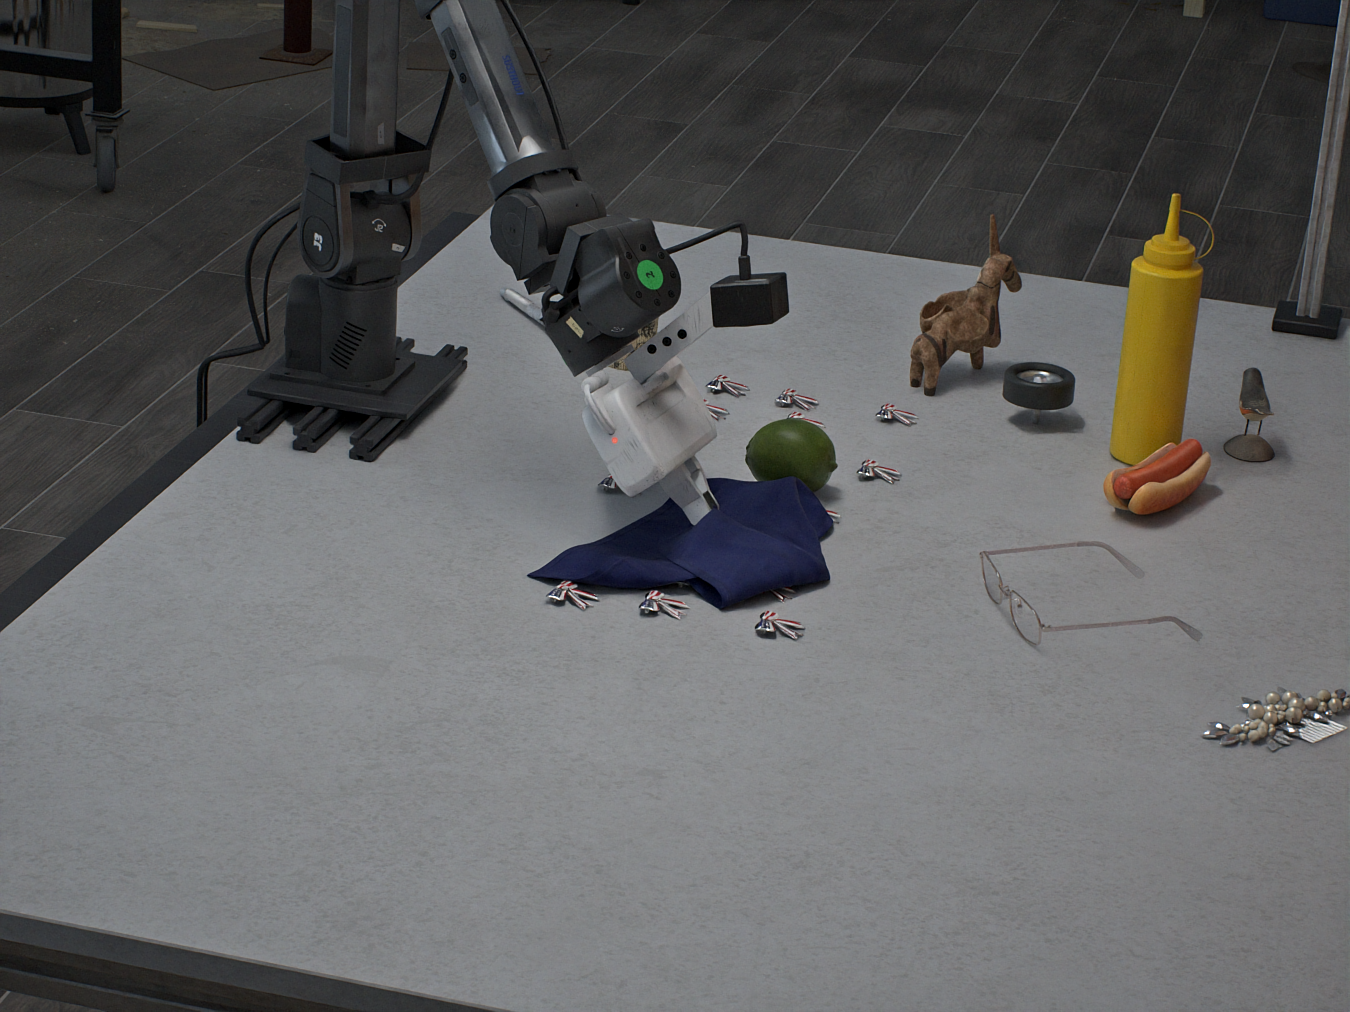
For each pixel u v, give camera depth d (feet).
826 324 9.568
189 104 20.368
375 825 6.536
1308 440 8.910
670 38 22.652
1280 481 8.609
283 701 7.032
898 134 20.717
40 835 6.414
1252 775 6.984
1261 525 8.313
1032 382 8.778
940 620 7.640
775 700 7.185
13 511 14.209
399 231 8.510
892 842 6.602
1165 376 8.531
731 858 6.499
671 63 22.010
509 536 7.950
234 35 22.021
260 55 21.528
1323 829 6.771
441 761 6.814
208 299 16.963
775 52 22.468
